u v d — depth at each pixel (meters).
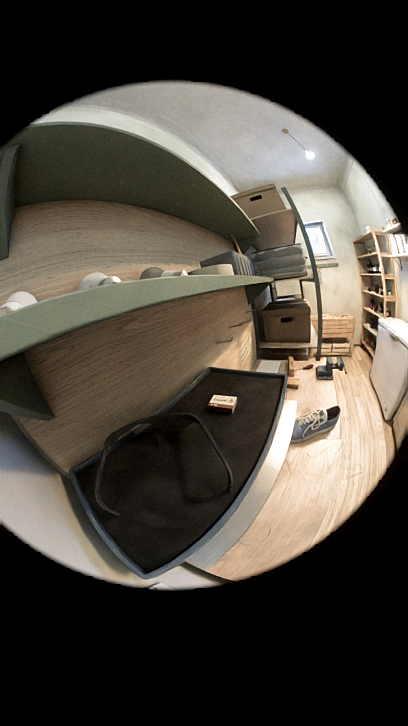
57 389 0.184
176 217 0.391
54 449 0.155
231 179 1.298
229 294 0.619
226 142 0.553
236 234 0.609
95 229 0.223
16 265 0.128
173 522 0.075
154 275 0.257
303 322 0.725
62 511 0.061
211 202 0.318
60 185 0.115
